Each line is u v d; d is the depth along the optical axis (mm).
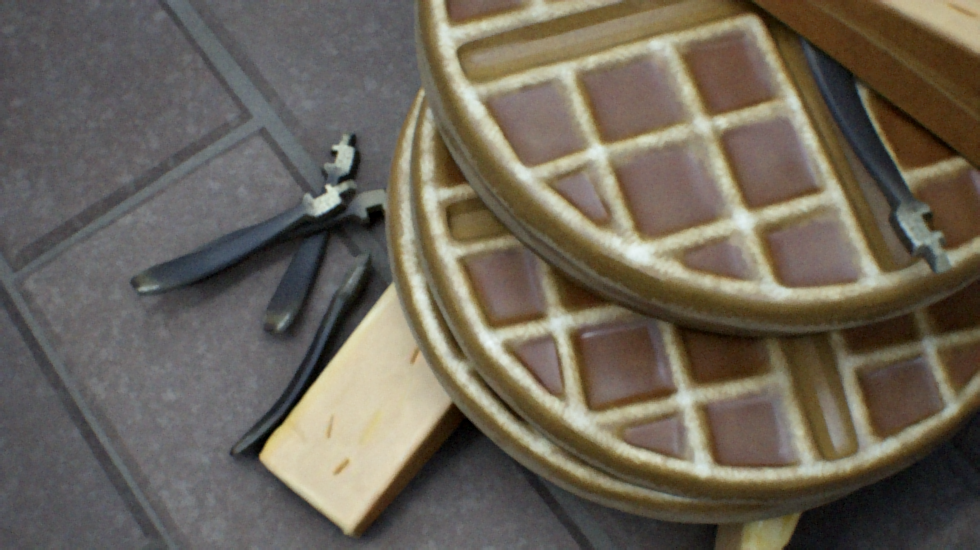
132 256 440
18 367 423
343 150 449
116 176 453
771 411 331
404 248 365
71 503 404
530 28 328
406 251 364
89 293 434
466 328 337
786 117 319
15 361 424
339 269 437
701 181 313
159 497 404
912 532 395
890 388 334
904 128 320
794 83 325
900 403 333
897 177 302
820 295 302
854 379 333
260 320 429
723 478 323
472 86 319
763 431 329
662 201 311
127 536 399
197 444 412
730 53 327
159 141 459
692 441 326
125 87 469
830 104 318
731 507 341
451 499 403
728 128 318
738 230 307
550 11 328
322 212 430
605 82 323
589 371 335
